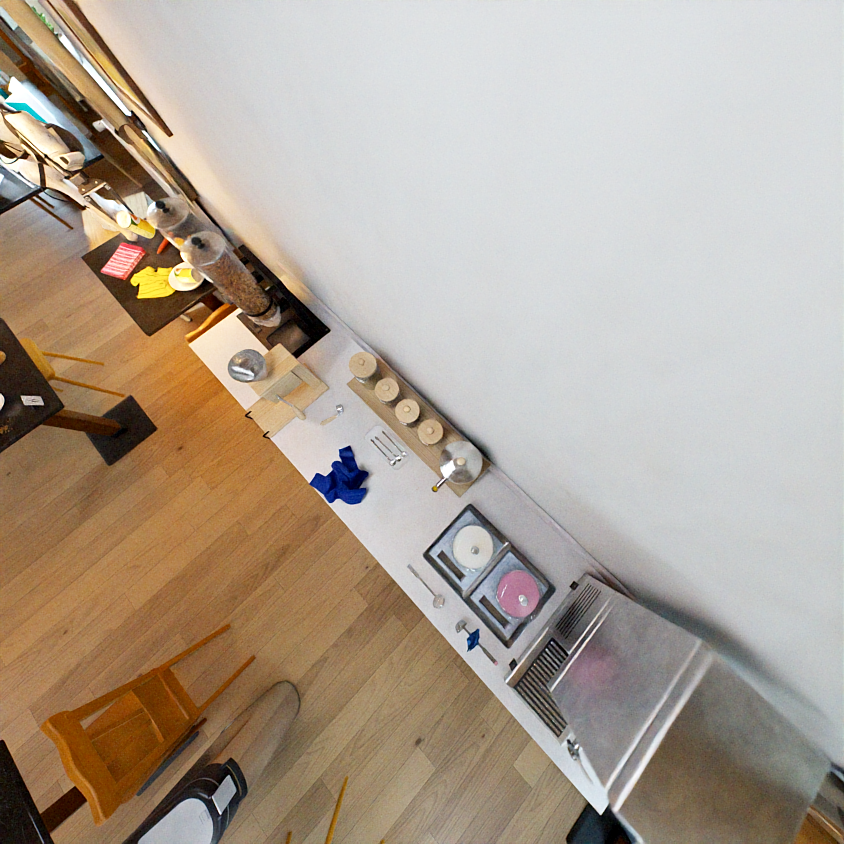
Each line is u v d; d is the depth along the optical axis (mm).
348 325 1314
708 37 131
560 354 368
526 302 344
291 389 1172
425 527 1171
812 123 128
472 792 1635
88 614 1869
